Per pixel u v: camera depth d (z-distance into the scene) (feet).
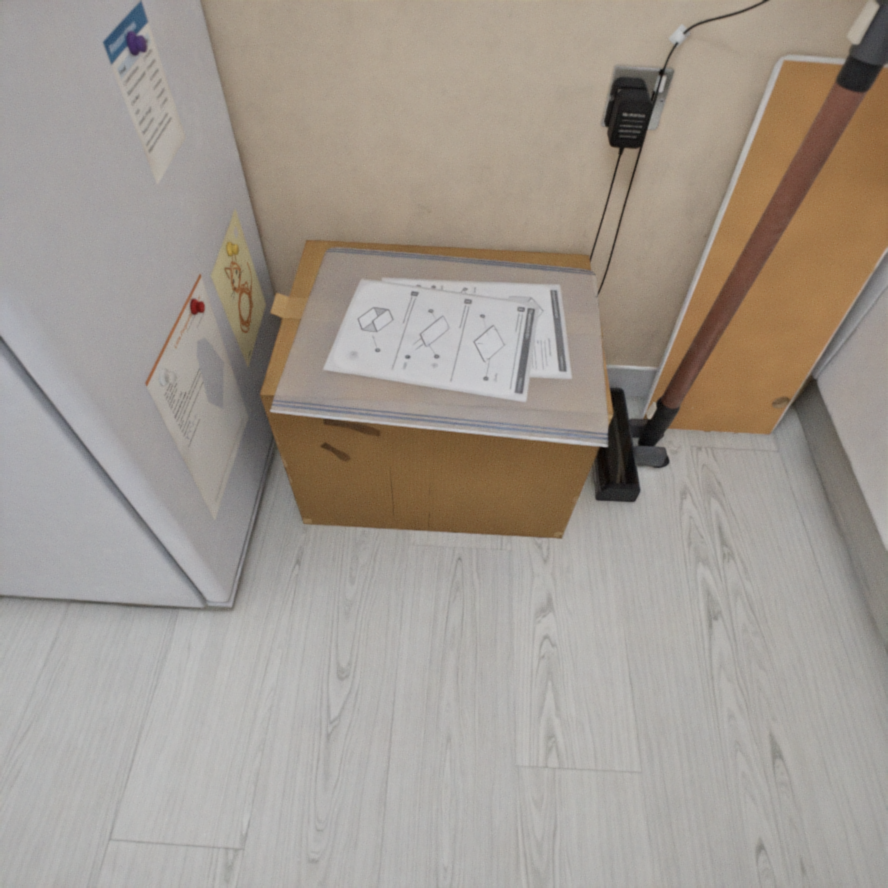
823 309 3.487
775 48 2.582
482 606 3.492
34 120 1.550
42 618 3.367
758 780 2.994
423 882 2.713
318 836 2.805
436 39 2.626
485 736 3.083
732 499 3.971
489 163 3.082
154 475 2.330
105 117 1.863
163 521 2.492
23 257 1.545
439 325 3.032
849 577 3.663
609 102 2.788
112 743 3.007
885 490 3.248
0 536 2.695
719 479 4.062
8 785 2.879
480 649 3.345
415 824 2.846
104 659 3.248
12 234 1.501
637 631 3.430
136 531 2.579
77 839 2.762
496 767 3.000
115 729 3.045
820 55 2.593
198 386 2.697
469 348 2.947
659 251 3.462
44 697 3.122
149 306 2.216
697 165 3.033
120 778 2.917
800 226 3.119
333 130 2.979
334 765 2.984
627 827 2.862
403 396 2.762
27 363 1.716
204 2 2.545
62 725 3.047
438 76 2.751
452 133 2.964
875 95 2.645
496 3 2.504
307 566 3.605
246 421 3.369
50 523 2.559
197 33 2.461
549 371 2.879
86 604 3.424
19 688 3.144
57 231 1.673
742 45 2.581
